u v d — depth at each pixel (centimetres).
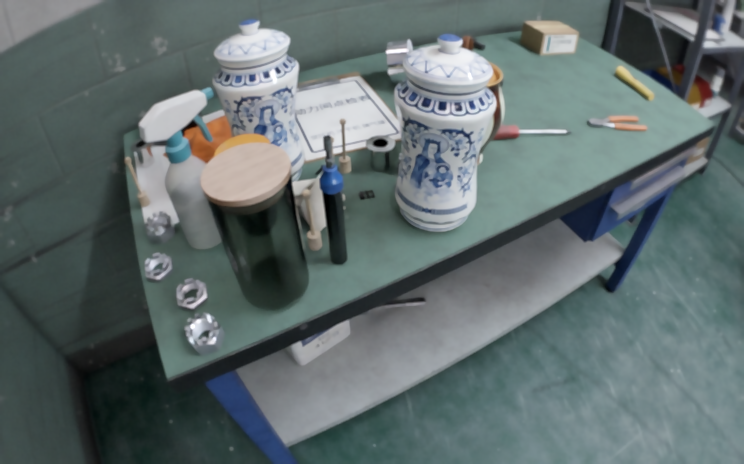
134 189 77.3
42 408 92.6
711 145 207.6
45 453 81.3
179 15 81.8
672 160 96.4
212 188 44.6
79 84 78.0
